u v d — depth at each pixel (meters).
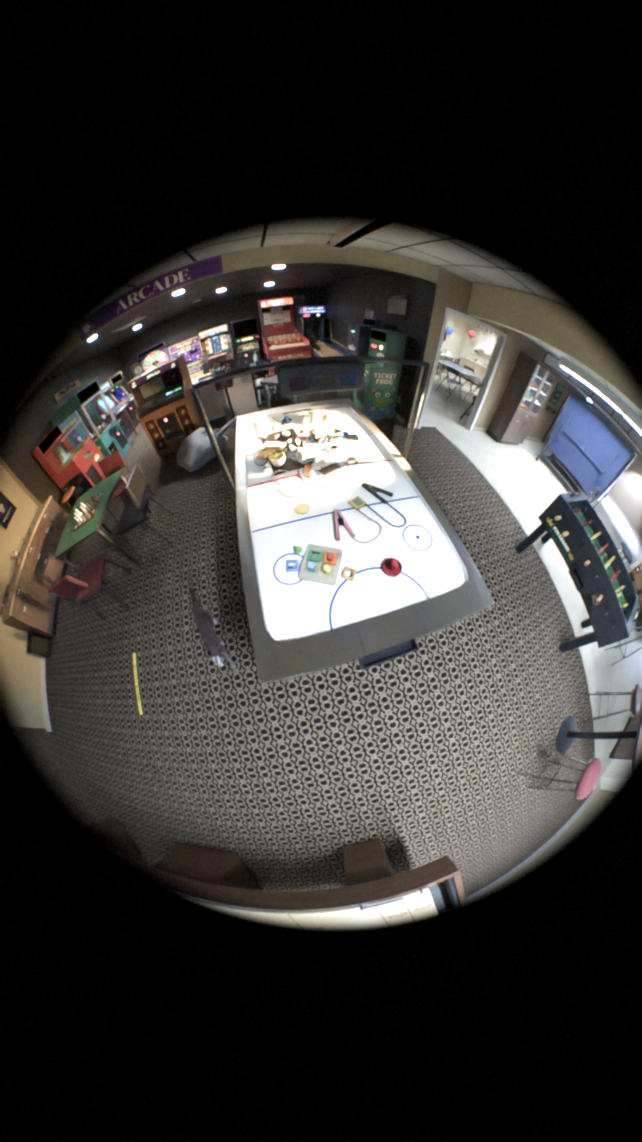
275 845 0.824
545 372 1.489
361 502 1.195
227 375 0.650
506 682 1.434
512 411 2.411
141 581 1.808
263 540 1.105
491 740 1.221
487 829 0.755
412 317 1.541
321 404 1.771
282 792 1.098
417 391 2.394
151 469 2.652
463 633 1.641
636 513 2.266
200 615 1.423
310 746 1.283
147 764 1.035
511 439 2.954
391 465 1.383
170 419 2.264
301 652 0.844
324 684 1.487
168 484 2.437
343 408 1.786
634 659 1.201
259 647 0.848
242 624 1.667
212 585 1.807
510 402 2.344
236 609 1.720
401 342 1.876
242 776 1.136
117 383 2.190
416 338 1.764
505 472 2.659
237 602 1.746
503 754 1.140
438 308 1.173
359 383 0.830
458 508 2.237
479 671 1.496
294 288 2.595
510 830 0.663
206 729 1.284
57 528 1.632
